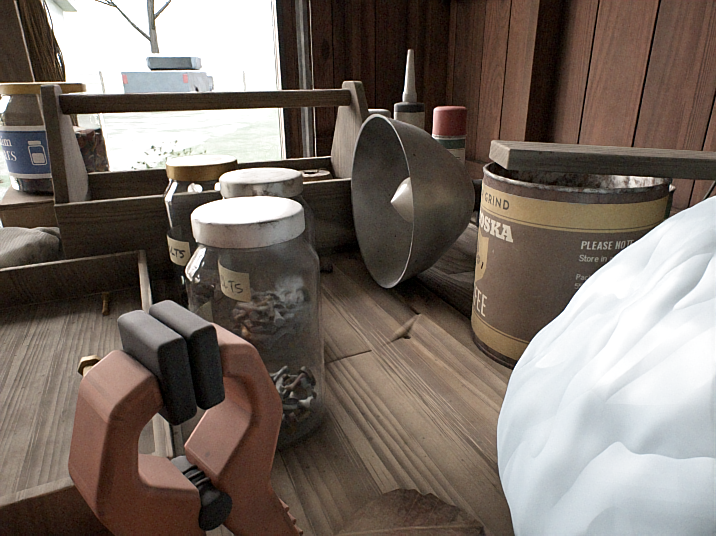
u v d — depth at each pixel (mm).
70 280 582
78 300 581
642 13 1217
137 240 629
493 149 436
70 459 186
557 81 1497
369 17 1947
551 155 392
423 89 2042
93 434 174
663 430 168
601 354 205
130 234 623
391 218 707
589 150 408
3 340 493
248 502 225
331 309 573
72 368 445
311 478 332
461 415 392
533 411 234
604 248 386
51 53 1116
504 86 1718
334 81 1976
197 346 182
